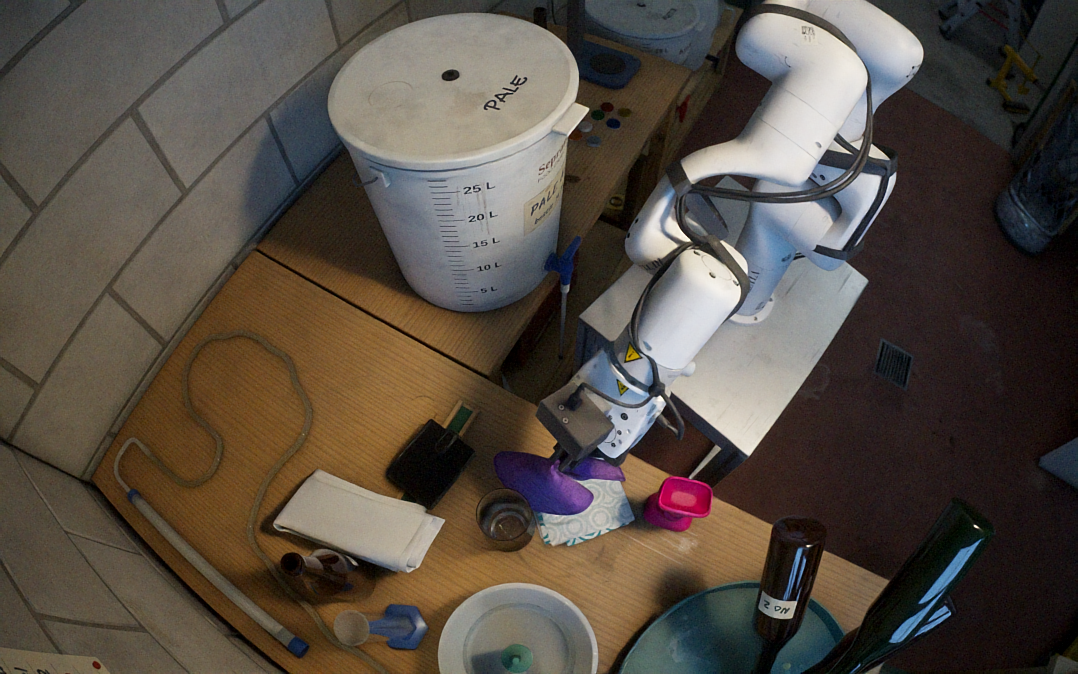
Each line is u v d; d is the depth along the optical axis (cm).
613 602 81.2
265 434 94.1
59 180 63.8
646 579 82.6
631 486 89.4
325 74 108.4
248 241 113.2
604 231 205.2
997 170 246.1
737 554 83.6
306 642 78.1
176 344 104.8
